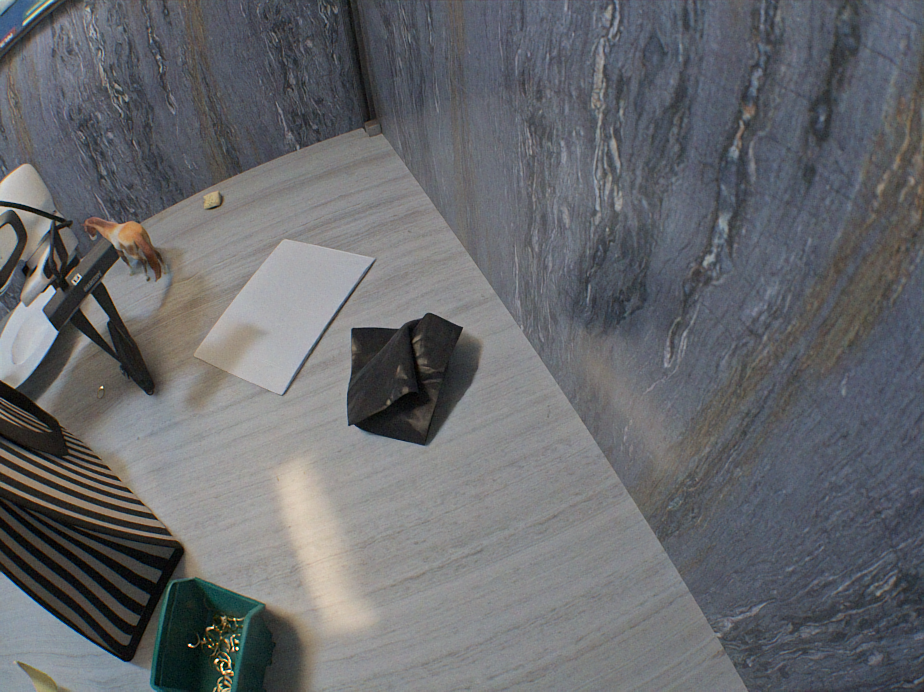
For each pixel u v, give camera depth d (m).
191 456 0.578
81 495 0.392
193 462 0.572
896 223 0.140
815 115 0.159
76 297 0.426
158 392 0.640
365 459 0.573
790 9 0.134
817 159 0.170
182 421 0.609
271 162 0.978
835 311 0.196
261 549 0.506
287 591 0.477
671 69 0.231
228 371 0.651
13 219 0.366
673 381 0.370
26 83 0.471
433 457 0.571
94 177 0.760
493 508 0.532
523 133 0.435
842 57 0.125
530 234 0.519
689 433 0.372
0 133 0.496
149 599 0.449
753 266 0.244
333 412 0.611
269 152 0.966
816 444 0.235
